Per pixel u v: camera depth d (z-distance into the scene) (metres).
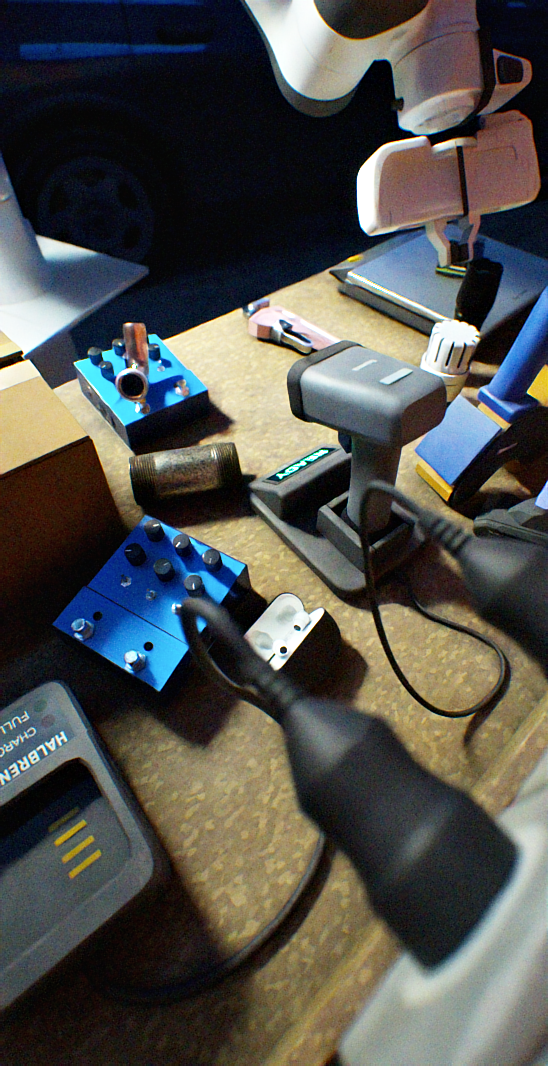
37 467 0.359
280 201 2.427
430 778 0.128
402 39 0.498
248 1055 0.273
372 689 0.397
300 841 0.334
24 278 0.851
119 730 0.373
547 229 3.003
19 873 0.284
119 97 1.833
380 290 0.701
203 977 0.286
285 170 2.346
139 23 1.751
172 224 2.428
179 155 2.070
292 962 0.296
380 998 0.133
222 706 0.386
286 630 0.411
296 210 2.507
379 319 0.731
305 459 0.504
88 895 0.279
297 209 2.505
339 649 0.396
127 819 0.285
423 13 0.479
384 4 0.457
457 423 0.473
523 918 0.094
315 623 0.391
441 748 0.372
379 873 0.118
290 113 2.162
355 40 0.476
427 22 0.484
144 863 0.272
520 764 0.311
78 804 0.306
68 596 0.439
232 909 0.311
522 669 0.411
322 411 0.368
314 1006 0.263
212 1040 0.276
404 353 0.680
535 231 2.980
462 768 0.364
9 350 0.407
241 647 0.155
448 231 0.818
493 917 0.106
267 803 0.347
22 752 0.322
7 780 0.312
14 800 0.290
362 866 0.121
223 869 0.323
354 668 0.408
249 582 0.437
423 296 0.688
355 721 0.135
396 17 0.469
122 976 0.290
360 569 0.442
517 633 0.168
